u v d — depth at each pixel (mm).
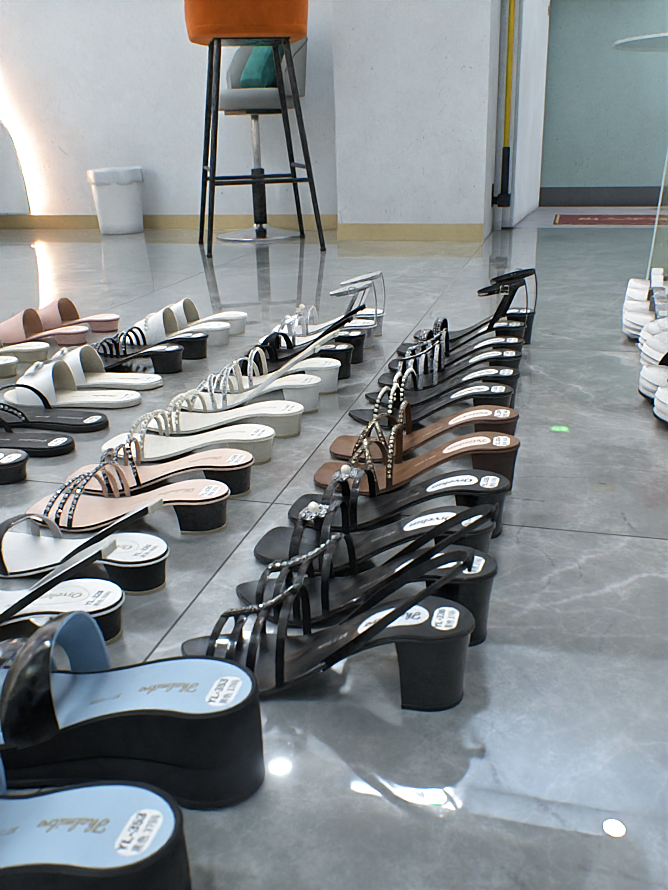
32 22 3705
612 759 579
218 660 572
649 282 2036
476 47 2944
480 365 1536
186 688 549
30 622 763
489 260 2717
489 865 499
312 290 2296
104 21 3619
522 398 1345
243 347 1712
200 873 499
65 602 720
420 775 570
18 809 478
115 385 1452
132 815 447
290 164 3260
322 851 512
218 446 1177
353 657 699
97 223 3956
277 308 2077
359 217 3262
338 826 530
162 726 527
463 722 619
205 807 542
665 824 524
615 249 2876
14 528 947
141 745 539
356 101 3115
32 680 533
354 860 505
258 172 3412
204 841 521
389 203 3213
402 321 1900
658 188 4225
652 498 976
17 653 551
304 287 2343
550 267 2554
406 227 3225
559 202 4372
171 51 3587
